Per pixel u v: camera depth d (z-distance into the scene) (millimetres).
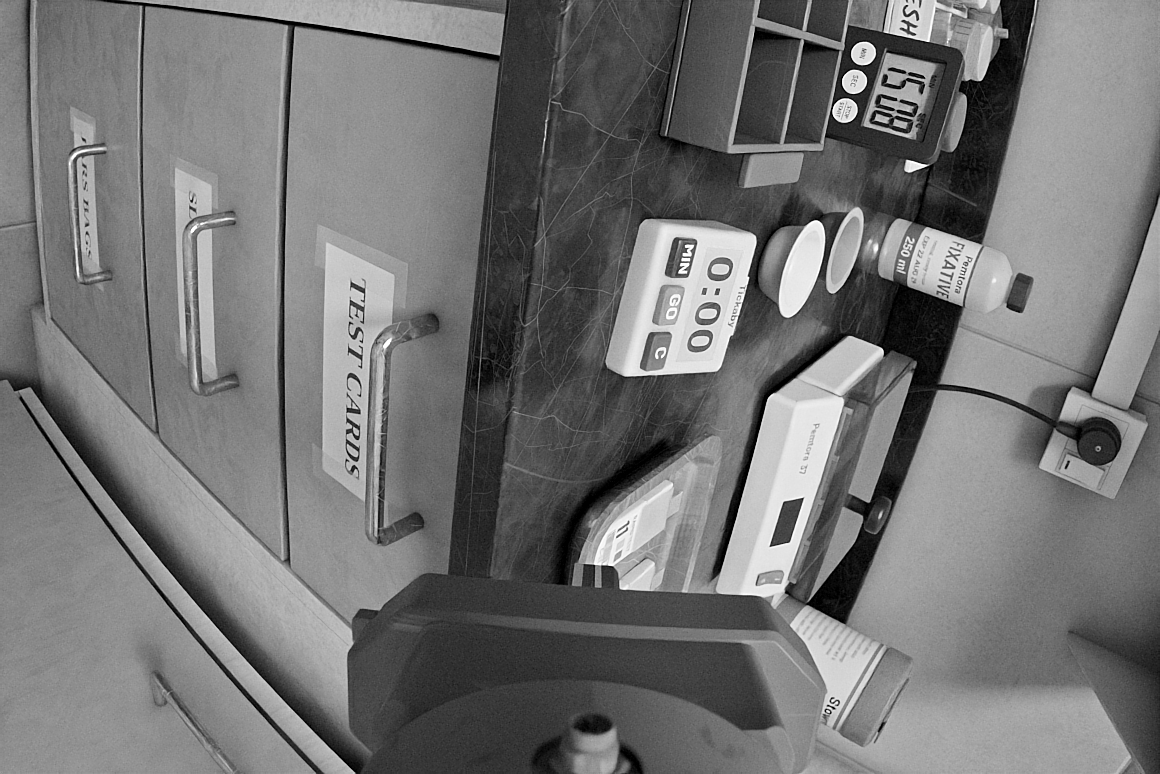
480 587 201
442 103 360
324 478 498
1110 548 679
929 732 846
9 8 796
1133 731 585
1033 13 627
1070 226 662
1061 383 693
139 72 577
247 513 592
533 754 105
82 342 802
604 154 312
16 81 834
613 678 162
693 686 158
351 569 503
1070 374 686
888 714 707
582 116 294
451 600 192
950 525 796
